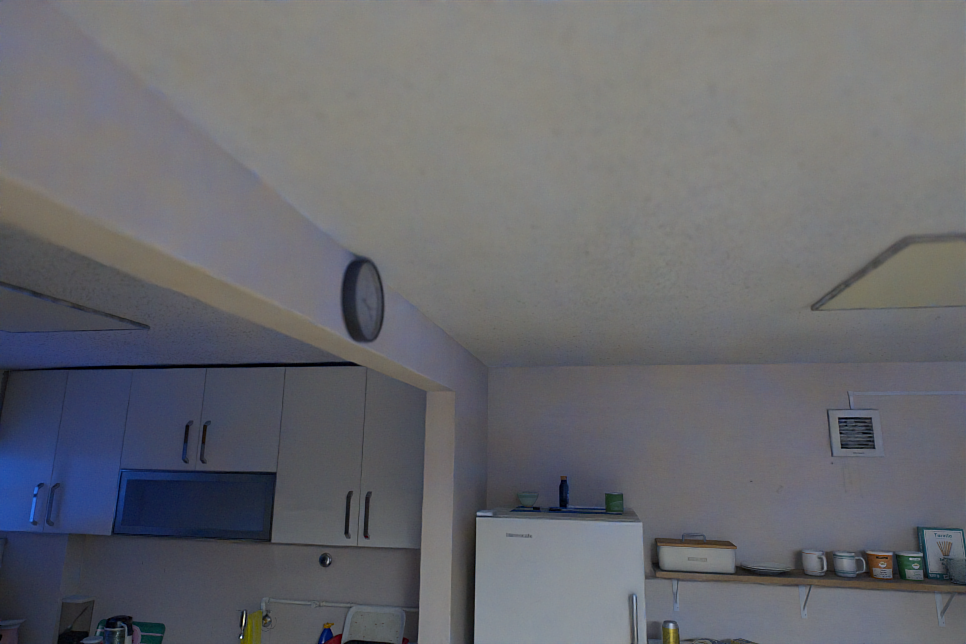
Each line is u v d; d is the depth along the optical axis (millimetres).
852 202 1105
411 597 2985
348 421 2952
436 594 2273
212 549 3225
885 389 2790
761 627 2682
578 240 1317
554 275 1569
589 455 2970
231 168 961
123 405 3199
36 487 3157
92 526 3086
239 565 3179
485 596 2263
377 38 691
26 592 3240
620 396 3002
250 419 3049
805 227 1225
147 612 3218
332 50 713
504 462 3039
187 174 856
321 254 1269
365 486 2868
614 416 2987
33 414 3290
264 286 1048
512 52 712
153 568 3264
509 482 3014
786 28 666
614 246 1350
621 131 879
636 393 2991
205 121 869
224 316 2091
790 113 827
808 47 695
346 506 2833
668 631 2465
